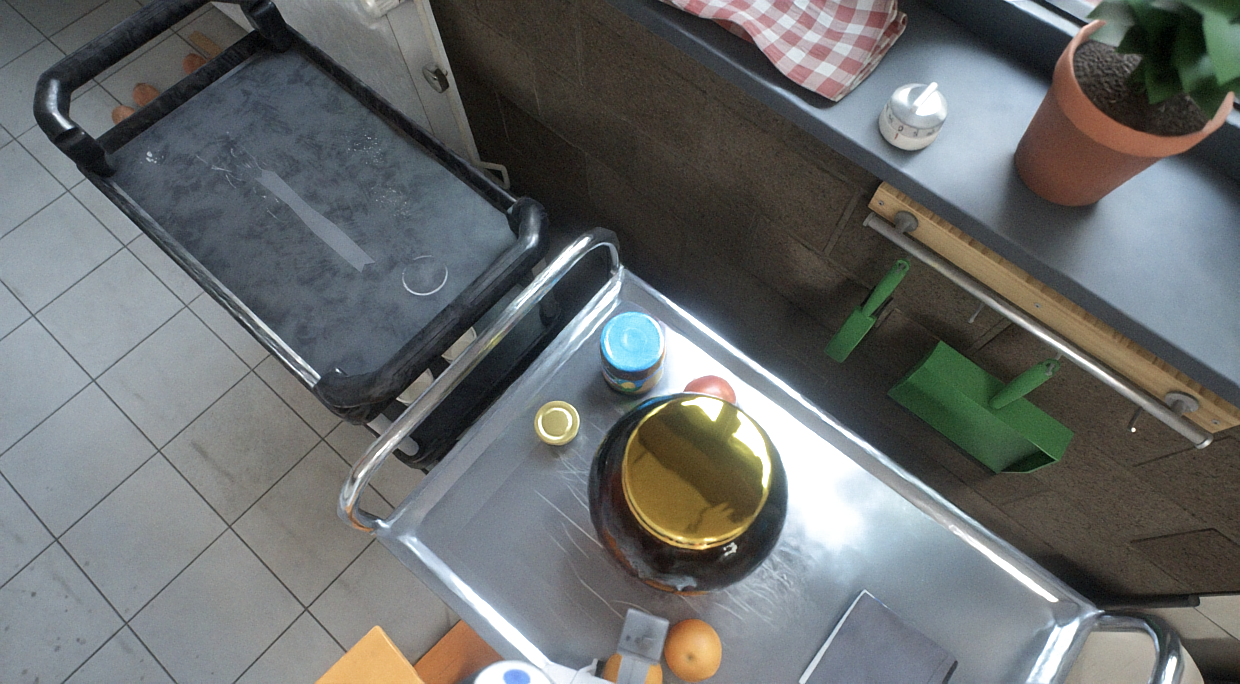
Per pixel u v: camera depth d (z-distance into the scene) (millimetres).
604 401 951
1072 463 1159
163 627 1571
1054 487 1249
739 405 950
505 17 1340
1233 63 504
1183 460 977
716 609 849
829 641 823
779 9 839
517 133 1707
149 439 1740
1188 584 1186
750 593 857
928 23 849
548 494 901
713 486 641
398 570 1623
